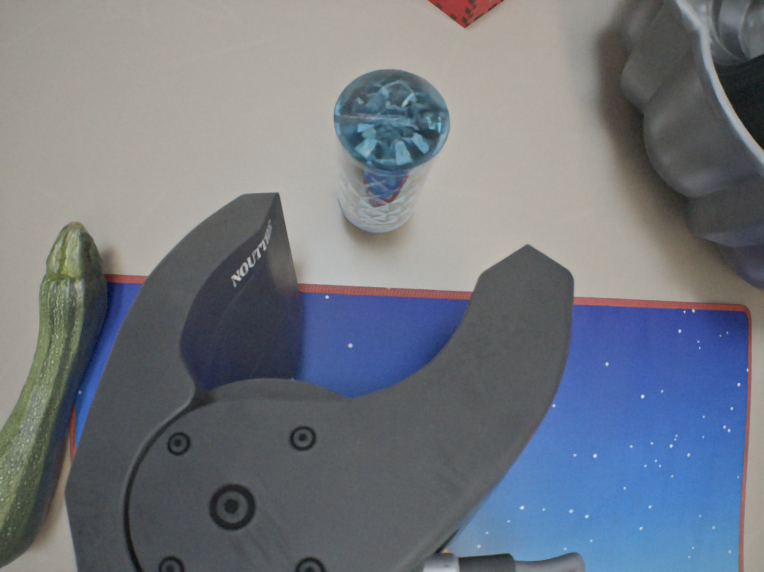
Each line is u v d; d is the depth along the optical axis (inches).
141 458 2.91
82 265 6.40
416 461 2.90
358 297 8.02
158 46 8.46
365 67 8.67
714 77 5.05
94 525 2.48
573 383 8.11
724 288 8.70
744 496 8.07
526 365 3.48
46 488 6.47
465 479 2.81
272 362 5.99
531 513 7.76
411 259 8.26
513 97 8.82
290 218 8.20
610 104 9.00
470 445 2.97
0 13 8.32
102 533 2.45
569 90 8.96
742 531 7.97
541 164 8.67
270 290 5.39
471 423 3.09
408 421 3.10
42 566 6.97
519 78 8.89
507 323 3.82
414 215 8.36
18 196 7.85
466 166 8.55
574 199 8.64
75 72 8.27
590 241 8.55
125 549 2.40
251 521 2.61
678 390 8.24
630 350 8.26
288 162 8.32
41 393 6.42
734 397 8.33
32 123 8.06
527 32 9.08
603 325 8.28
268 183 8.25
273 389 3.83
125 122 8.20
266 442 2.99
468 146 8.60
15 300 7.59
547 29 9.14
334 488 2.78
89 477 2.71
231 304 4.66
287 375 6.58
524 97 8.84
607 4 9.43
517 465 7.85
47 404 6.46
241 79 8.47
